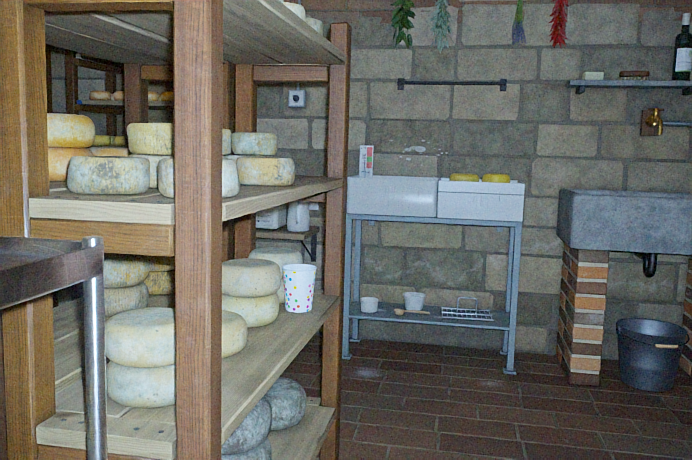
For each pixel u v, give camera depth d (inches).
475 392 103.71
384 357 119.84
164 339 38.71
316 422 68.99
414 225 126.47
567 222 108.22
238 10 42.53
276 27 48.21
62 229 34.89
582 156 119.09
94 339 31.73
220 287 35.30
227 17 44.93
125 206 33.97
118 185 38.16
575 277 108.12
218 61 33.39
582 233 103.07
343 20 124.50
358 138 126.61
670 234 100.56
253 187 49.34
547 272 122.59
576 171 119.52
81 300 65.84
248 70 70.62
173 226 33.92
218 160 34.07
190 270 33.74
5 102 34.69
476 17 119.66
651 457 82.94
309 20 60.00
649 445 86.38
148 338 38.36
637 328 114.42
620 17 114.98
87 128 50.64
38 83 35.54
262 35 51.81
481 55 120.31
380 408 96.25
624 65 115.78
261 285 56.77
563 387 106.99
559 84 118.42
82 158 38.04
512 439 87.08
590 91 117.41
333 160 70.00
